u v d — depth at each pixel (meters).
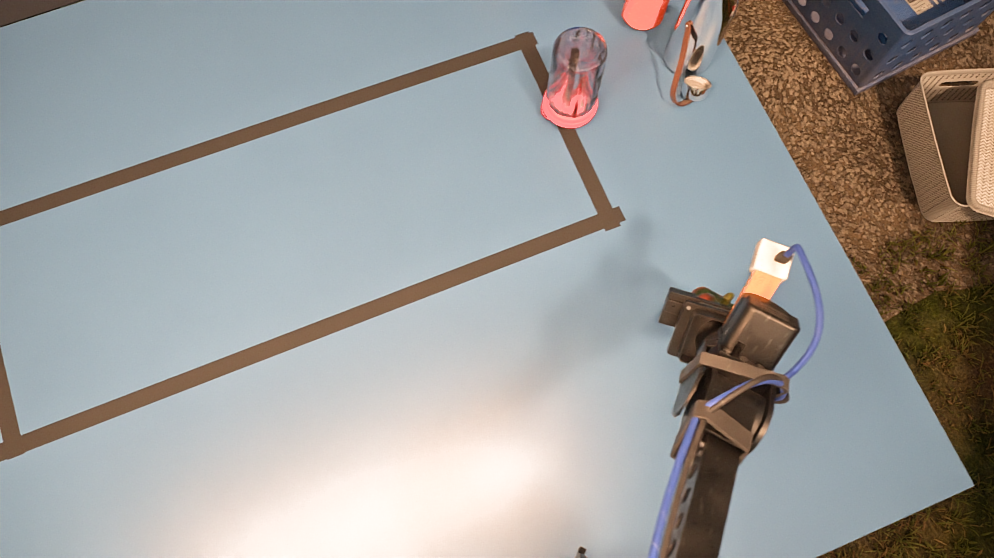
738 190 1.115
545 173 1.122
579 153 1.132
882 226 1.925
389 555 0.965
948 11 1.973
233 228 1.095
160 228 1.095
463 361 1.039
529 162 1.127
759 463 1.000
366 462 0.999
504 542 0.970
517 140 1.138
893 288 1.853
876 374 1.035
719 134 1.142
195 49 1.183
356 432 1.010
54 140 1.136
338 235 1.093
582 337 1.049
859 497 0.987
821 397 1.026
